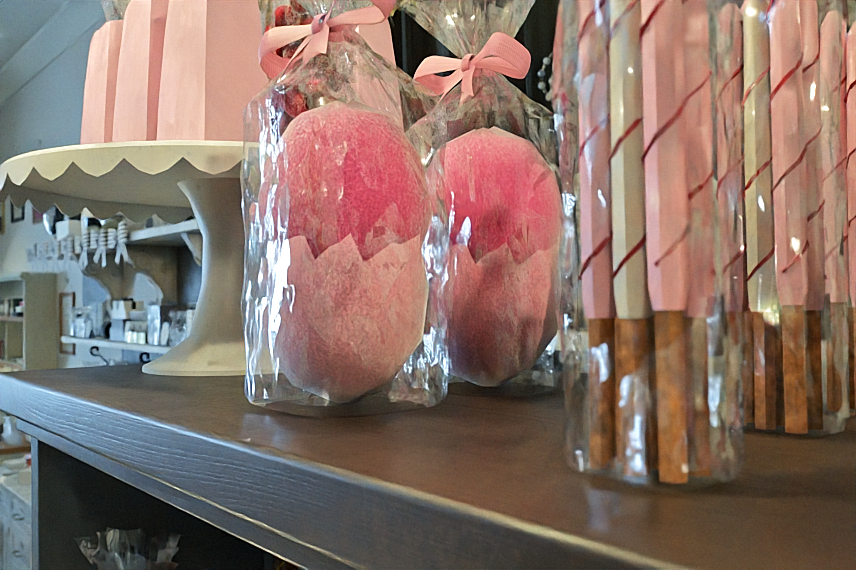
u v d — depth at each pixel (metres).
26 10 4.861
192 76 0.567
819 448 0.309
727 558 0.181
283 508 0.311
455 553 0.233
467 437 0.343
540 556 0.207
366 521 0.268
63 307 5.183
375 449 0.318
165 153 0.532
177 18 0.593
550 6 1.787
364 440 0.339
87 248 3.768
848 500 0.231
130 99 0.657
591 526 0.208
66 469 0.699
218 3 0.566
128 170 0.633
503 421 0.386
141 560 0.739
